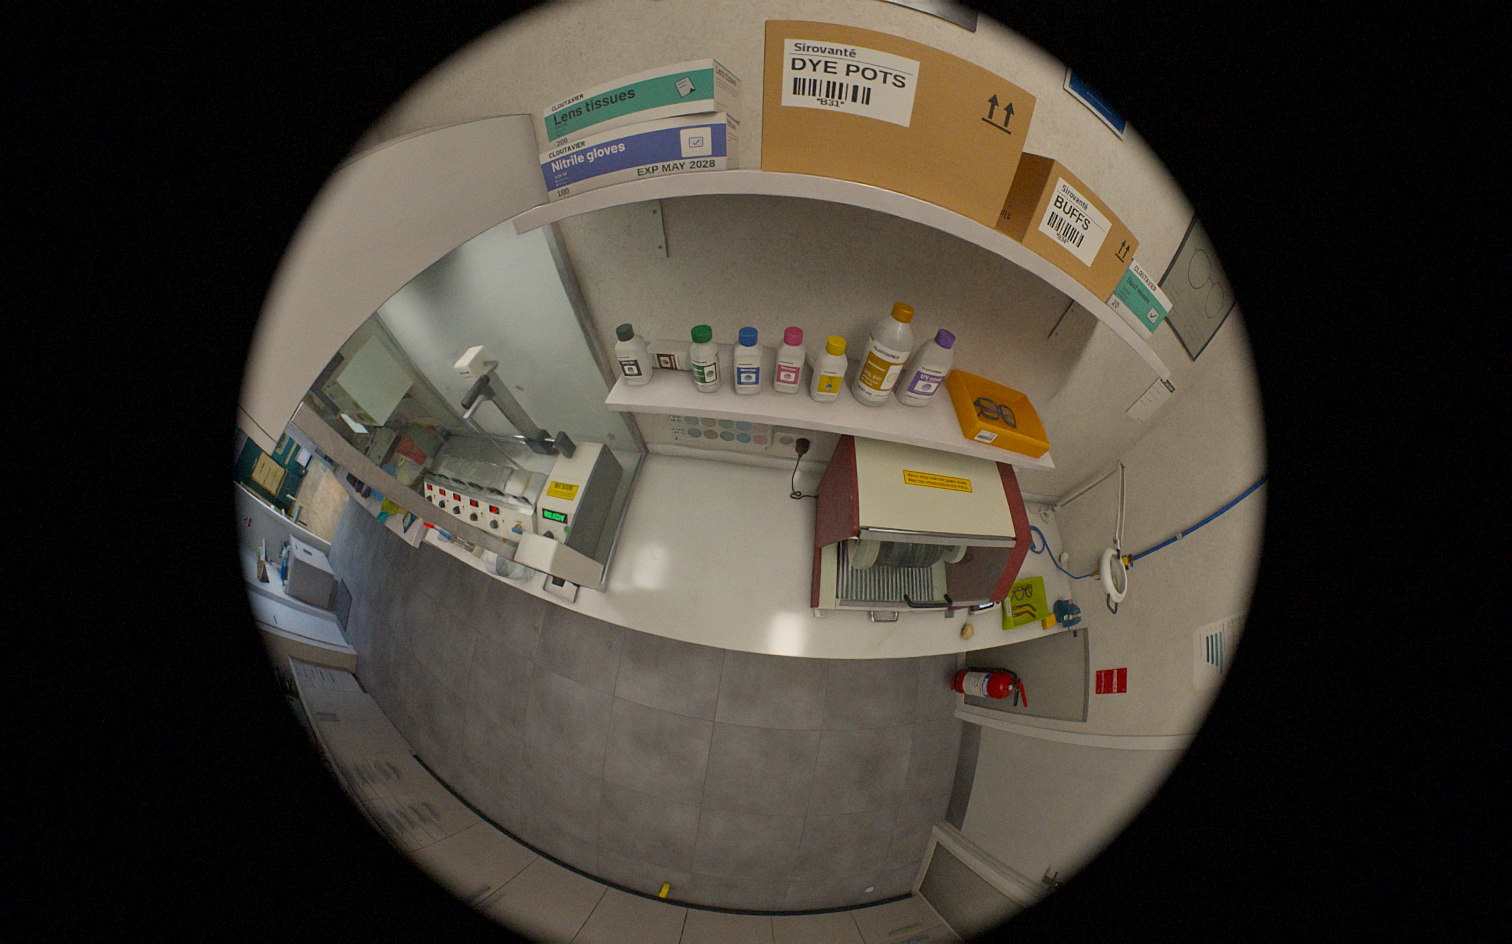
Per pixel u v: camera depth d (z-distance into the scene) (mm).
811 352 523
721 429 823
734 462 968
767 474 956
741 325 533
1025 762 525
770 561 810
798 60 70
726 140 158
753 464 963
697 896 483
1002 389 499
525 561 393
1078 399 451
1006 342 420
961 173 124
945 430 468
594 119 121
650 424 865
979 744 865
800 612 735
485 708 1027
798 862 674
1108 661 389
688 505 895
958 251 311
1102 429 488
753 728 1190
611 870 533
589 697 1214
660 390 500
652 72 84
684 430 849
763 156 159
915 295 407
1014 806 397
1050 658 681
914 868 508
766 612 736
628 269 432
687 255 409
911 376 444
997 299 354
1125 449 501
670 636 694
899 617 717
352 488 839
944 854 465
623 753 1057
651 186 170
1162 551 296
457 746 787
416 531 770
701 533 849
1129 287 119
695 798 940
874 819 816
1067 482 757
